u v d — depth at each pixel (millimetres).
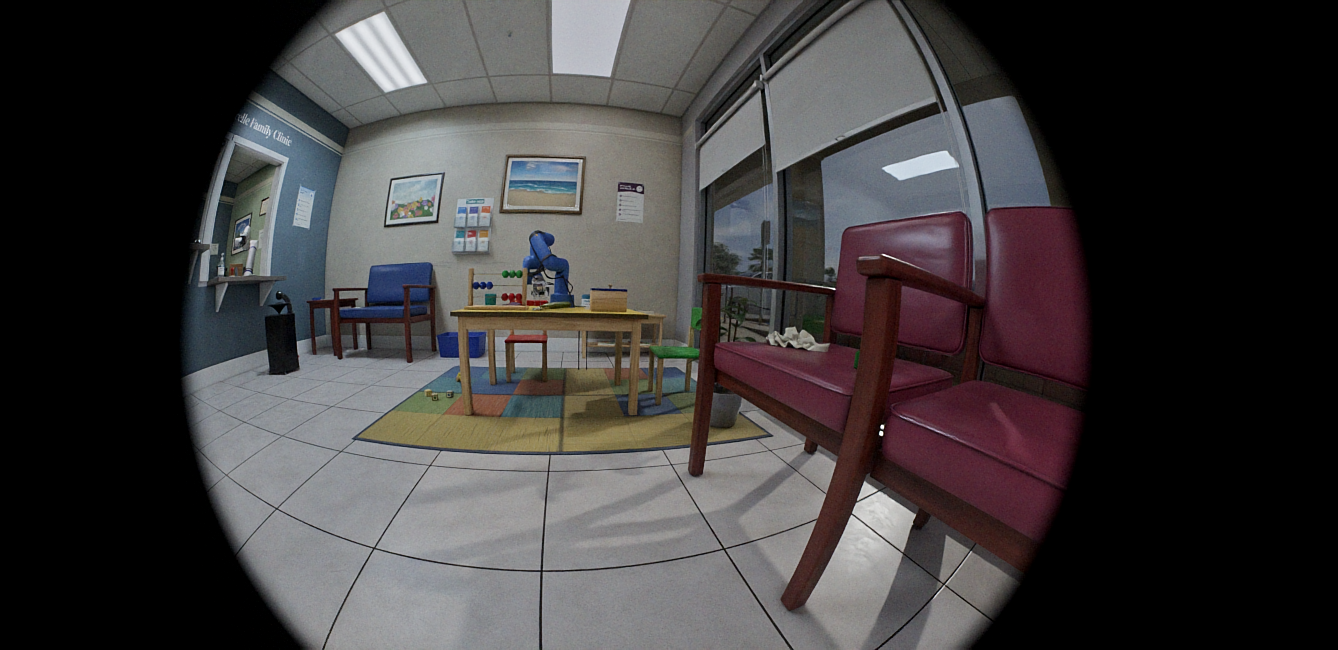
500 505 725
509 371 1863
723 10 1256
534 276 1713
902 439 284
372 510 550
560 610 423
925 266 591
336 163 2040
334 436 832
